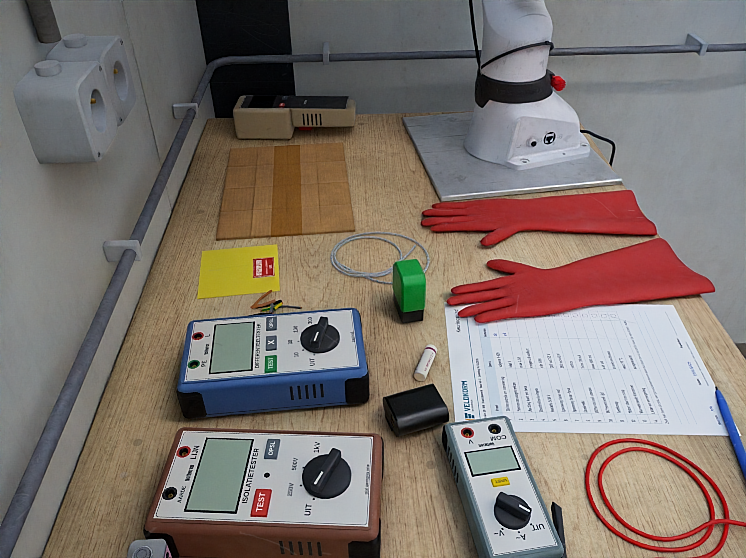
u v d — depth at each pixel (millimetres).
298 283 881
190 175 1123
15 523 476
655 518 598
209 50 1302
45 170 614
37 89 560
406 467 645
